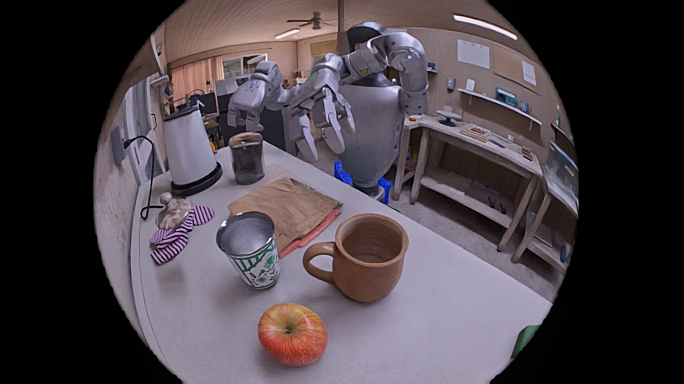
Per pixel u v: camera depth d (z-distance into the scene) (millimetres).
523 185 1329
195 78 4681
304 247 344
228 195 473
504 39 1745
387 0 2046
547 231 1067
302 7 2530
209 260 305
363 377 165
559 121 701
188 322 198
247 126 448
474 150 1280
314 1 2251
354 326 227
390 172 2468
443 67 1578
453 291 256
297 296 265
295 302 257
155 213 401
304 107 318
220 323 213
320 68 328
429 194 2073
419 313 235
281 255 324
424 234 364
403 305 249
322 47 5789
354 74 371
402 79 398
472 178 1839
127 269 232
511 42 1632
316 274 252
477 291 247
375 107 509
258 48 5729
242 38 4339
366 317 238
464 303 235
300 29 4460
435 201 1967
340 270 231
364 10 2754
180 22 1328
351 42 465
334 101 348
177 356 136
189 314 210
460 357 162
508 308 200
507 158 1047
